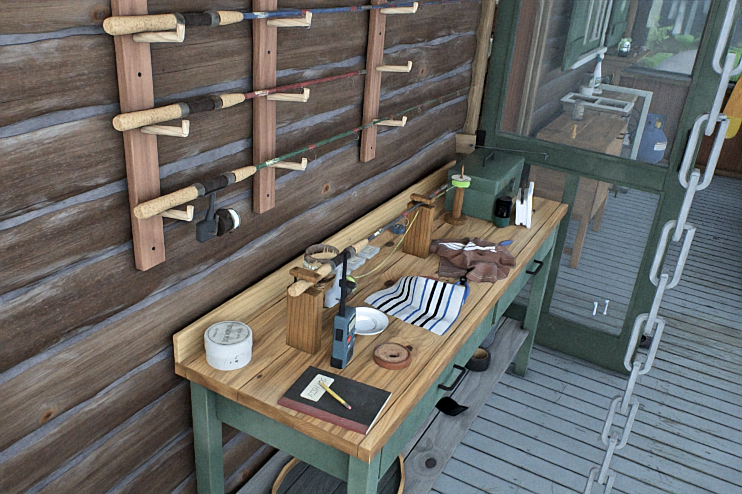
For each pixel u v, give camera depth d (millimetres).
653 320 369
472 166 2359
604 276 3767
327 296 1557
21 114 980
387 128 2124
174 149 1281
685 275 3864
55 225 1085
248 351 1432
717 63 314
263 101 1447
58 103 1030
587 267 3859
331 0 1625
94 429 1293
